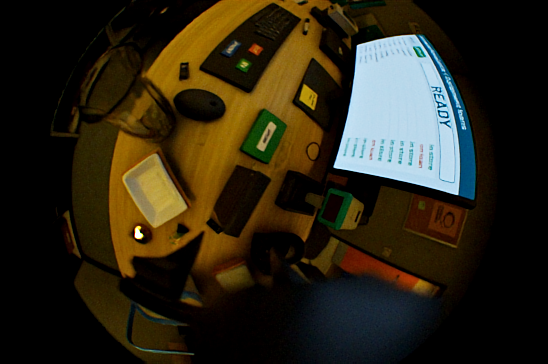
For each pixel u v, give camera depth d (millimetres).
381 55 205
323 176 460
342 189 1656
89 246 383
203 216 279
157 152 182
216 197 289
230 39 207
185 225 259
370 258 1968
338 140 283
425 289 766
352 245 1314
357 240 1294
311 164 419
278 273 115
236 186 243
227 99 259
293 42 301
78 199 345
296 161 385
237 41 212
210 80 229
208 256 297
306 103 353
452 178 78
